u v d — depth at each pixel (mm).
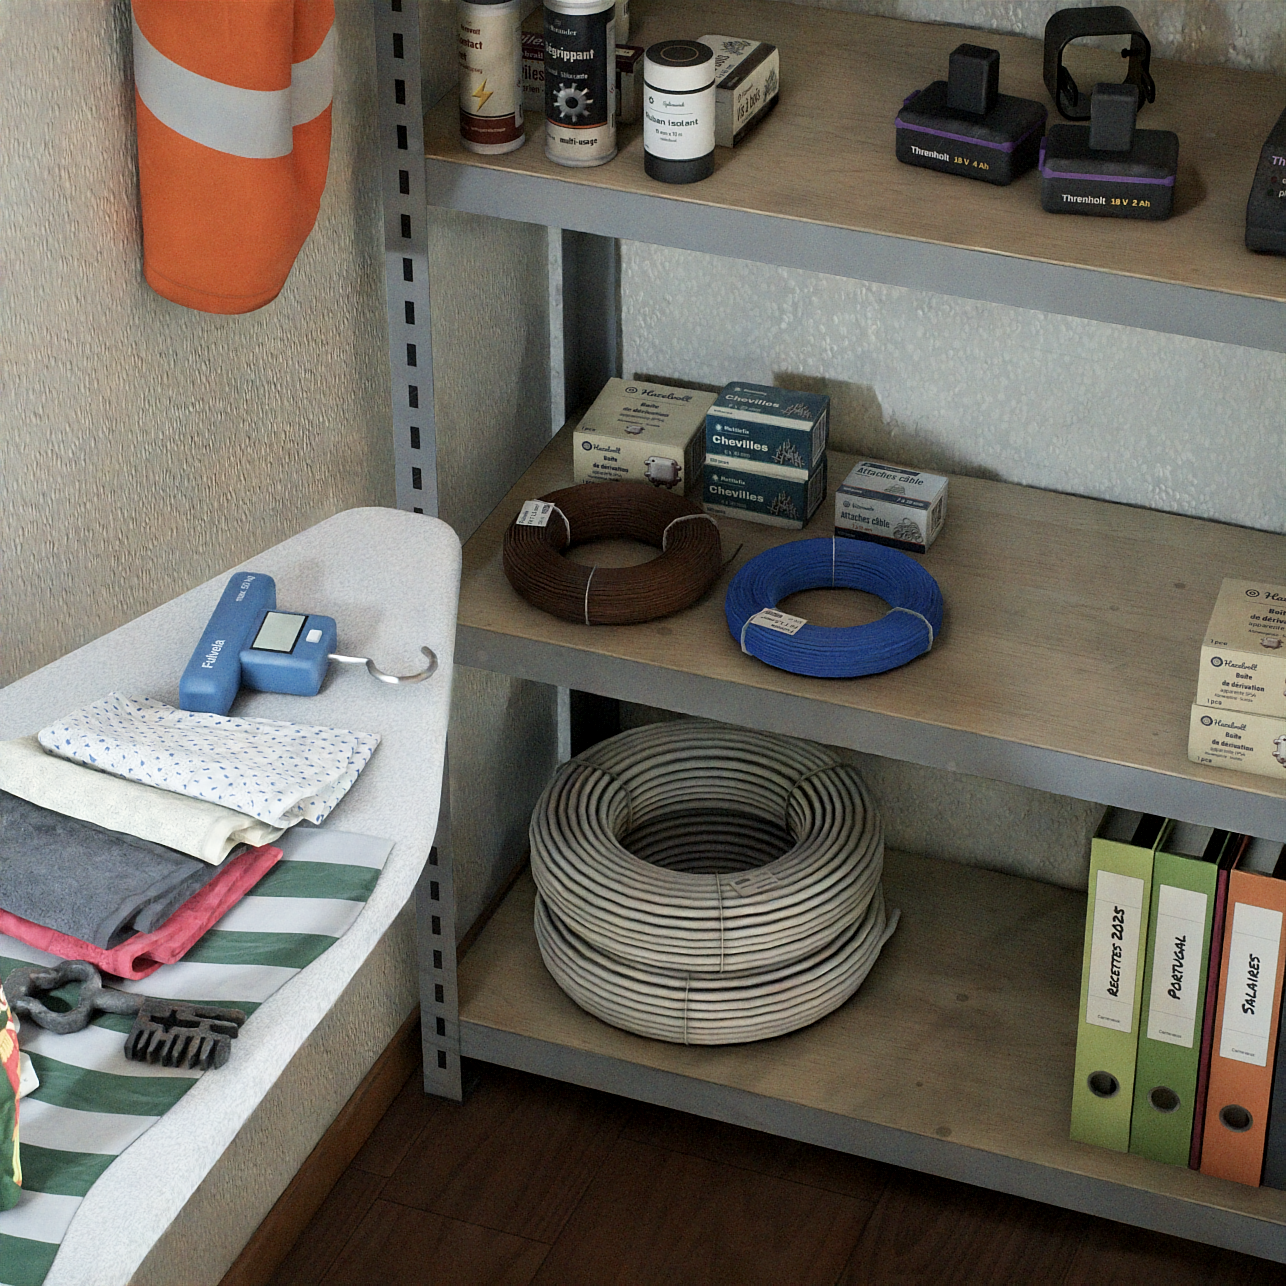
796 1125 3178
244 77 2427
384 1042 3303
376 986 3257
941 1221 3183
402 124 2802
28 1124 1940
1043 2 3003
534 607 3055
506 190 2799
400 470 2973
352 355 2935
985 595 3068
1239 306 2615
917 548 3125
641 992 3200
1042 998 3288
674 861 3405
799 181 2770
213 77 2421
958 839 3475
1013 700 2932
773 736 3381
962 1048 3228
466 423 3200
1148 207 2700
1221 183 2765
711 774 3367
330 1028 3171
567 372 3312
